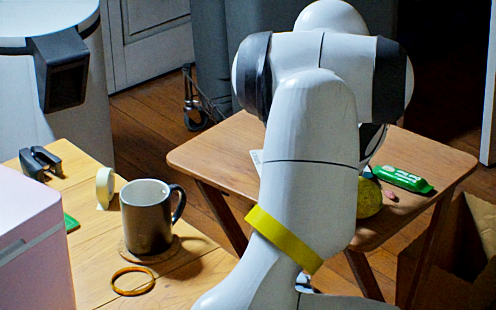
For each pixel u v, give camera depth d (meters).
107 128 2.962
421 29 4.036
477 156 3.496
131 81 3.901
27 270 1.523
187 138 3.629
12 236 1.480
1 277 1.486
